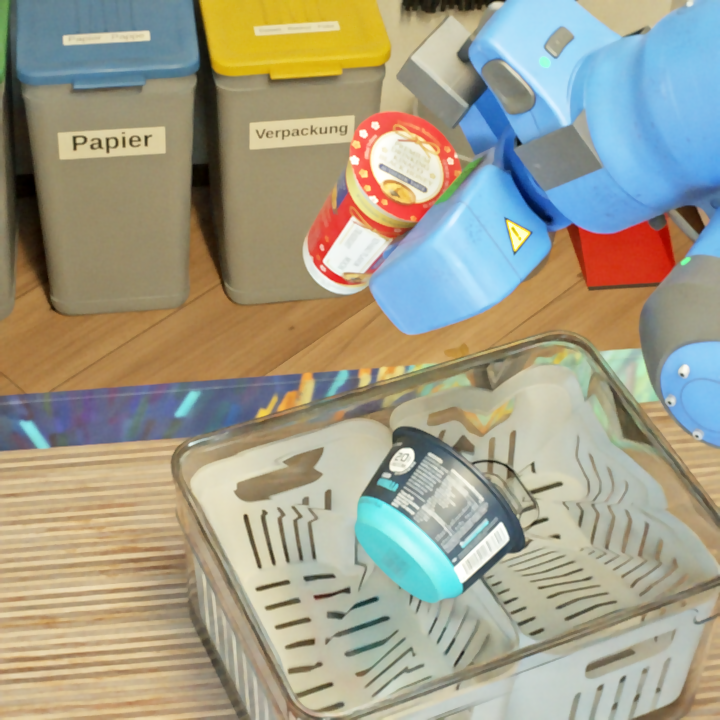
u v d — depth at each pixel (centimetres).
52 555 133.4
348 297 282.5
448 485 107.5
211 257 288.0
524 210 96.7
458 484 107.5
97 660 126.7
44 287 281.3
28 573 132.0
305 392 146.9
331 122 258.6
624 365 150.7
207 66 267.2
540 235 97.1
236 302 279.8
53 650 127.1
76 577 132.0
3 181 258.9
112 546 134.3
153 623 129.3
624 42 91.2
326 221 109.8
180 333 275.1
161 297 276.3
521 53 91.7
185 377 268.3
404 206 104.5
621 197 91.4
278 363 271.2
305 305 280.7
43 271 284.0
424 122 107.6
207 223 294.0
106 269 271.2
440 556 107.2
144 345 272.8
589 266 289.8
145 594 131.1
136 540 134.8
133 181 260.7
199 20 281.2
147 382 267.2
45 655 126.8
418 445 109.4
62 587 131.2
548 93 91.3
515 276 95.5
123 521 136.1
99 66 246.7
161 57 249.4
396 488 108.3
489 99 98.2
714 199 91.3
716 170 87.0
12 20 276.3
